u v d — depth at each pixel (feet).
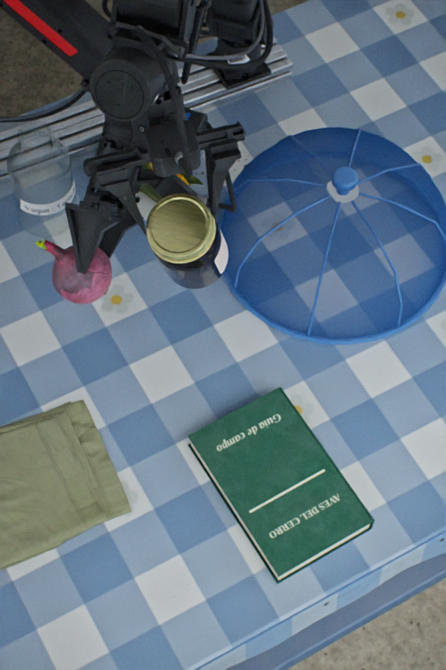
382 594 5.579
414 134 5.644
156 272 5.218
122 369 4.974
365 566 4.577
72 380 4.942
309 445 4.729
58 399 4.897
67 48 4.362
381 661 6.878
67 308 5.114
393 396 4.946
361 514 4.590
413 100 5.748
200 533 4.625
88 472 4.720
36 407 4.876
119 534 4.614
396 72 5.834
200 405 4.901
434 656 6.901
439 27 5.991
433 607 7.045
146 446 4.803
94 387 4.929
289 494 4.623
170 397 4.915
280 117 5.673
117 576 4.531
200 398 4.917
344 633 5.529
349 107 5.715
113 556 4.570
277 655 5.424
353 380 4.978
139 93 3.803
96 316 5.098
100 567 4.547
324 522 4.570
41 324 5.071
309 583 4.538
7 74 9.006
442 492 4.738
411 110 5.717
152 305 5.133
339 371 4.998
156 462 4.769
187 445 4.810
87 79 4.482
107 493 4.682
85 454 4.762
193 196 4.651
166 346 5.035
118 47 3.859
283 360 5.016
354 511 4.596
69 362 4.984
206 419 4.870
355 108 5.713
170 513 4.663
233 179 5.482
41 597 4.483
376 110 5.711
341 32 5.956
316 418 4.886
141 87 3.790
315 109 5.703
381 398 4.940
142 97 3.807
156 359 5.002
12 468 4.708
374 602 5.559
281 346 5.050
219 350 5.032
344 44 5.917
